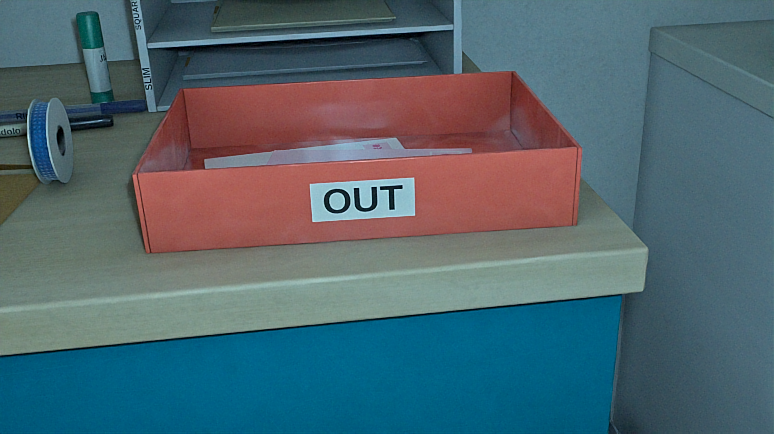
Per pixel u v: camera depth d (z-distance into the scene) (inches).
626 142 41.09
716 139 33.82
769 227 30.54
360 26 29.03
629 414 45.81
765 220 30.76
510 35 37.99
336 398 19.50
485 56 38.25
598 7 38.00
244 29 29.04
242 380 18.93
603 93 39.82
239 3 32.62
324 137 25.02
